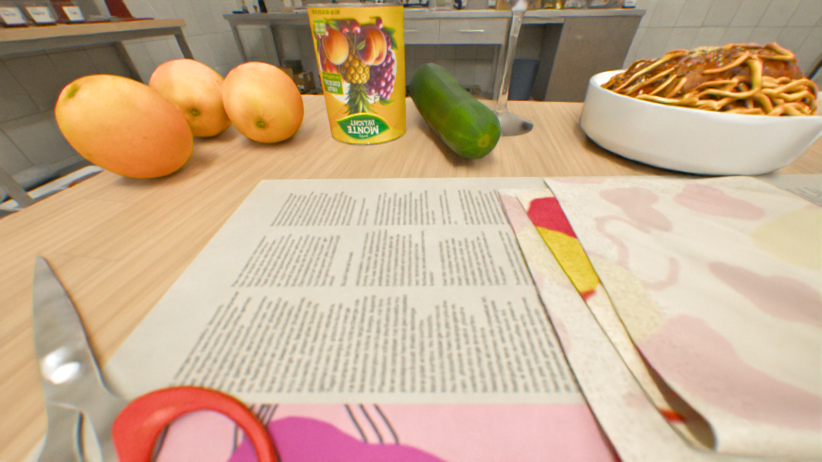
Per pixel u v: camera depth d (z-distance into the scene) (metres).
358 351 0.107
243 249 0.152
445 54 2.827
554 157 0.237
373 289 0.130
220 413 0.088
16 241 0.161
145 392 0.096
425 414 0.090
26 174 1.469
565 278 0.130
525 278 0.133
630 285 0.124
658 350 0.100
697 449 0.077
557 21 2.070
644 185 0.190
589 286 0.125
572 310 0.117
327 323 0.116
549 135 0.275
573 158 0.235
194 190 0.203
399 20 0.222
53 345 0.106
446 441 0.085
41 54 1.581
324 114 0.336
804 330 0.106
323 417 0.090
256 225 0.168
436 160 0.235
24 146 1.551
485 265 0.140
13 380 0.101
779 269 0.130
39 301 0.122
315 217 0.174
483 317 0.117
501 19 2.099
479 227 0.164
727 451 0.071
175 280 0.137
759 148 0.176
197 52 2.494
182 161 0.212
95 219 0.177
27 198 1.204
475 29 2.162
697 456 0.076
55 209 0.186
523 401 0.093
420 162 0.233
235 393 0.096
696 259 0.135
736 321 0.109
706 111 0.174
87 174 1.620
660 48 2.530
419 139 0.271
